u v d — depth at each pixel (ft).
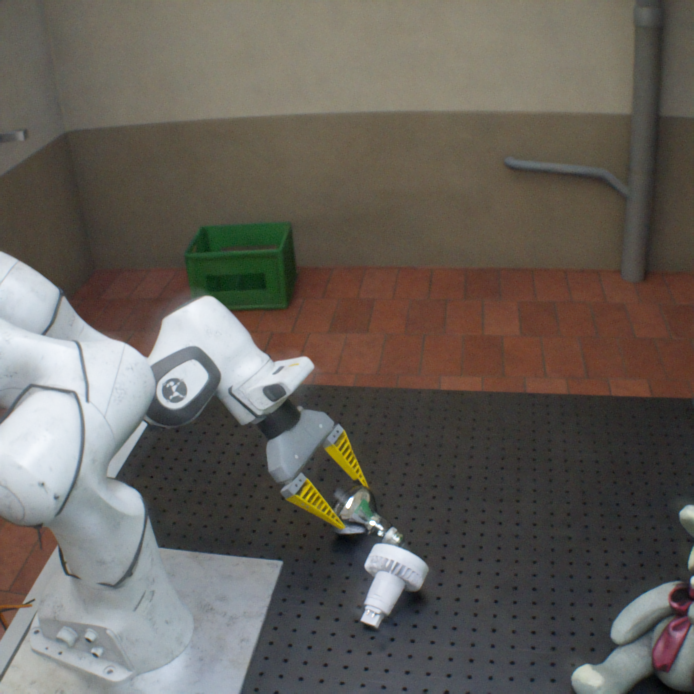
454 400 4.624
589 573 3.393
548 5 9.410
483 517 3.777
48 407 2.507
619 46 9.521
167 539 3.807
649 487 3.828
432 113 10.451
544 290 10.793
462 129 10.500
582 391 8.702
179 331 3.406
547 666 2.990
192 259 10.555
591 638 3.082
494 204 11.000
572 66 9.787
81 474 2.486
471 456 4.184
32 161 10.456
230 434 4.509
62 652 3.140
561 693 2.868
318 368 9.536
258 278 10.996
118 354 2.816
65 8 10.339
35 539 7.288
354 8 9.852
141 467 4.305
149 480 4.205
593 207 10.765
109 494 2.674
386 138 10.743
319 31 10.089
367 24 9.944
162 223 11.967
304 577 3.540
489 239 11.294
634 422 4.292
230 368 3.446
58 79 10.946
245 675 3.054
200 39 10.368
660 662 2.688
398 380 9.197
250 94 10.706
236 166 11.298
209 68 10.580
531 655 3.048
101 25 10.423
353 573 3.539
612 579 3.344
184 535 3.829
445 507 3.862
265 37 10.236
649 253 10.972
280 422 3.531
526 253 11.312
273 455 3.506
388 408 4.628
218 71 10.586
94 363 2.719
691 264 10.937
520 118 10.279
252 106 10.796
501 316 10.273
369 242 11.622
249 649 3.163
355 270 11.732
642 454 4.052
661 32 9.029
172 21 10.275
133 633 2.990
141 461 4.351
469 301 10.672
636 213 10.306
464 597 3.358
